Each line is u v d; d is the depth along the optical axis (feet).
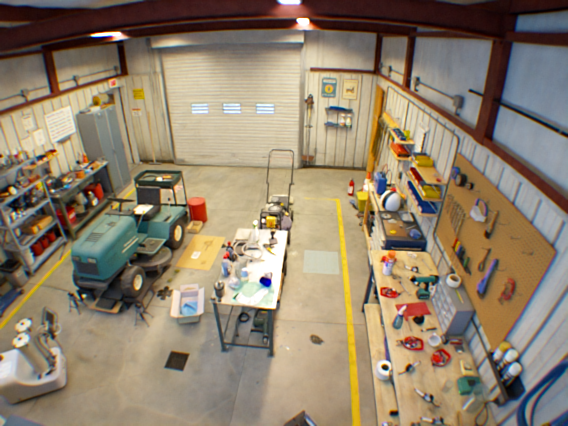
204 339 10.646
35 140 14.044
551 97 4.436
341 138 22.722
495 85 5.971
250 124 22.677
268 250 10.917
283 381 9.291
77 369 9.112
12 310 10.993
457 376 6.250
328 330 11.058
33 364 7.630
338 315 11.672
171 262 14.308
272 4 5.907
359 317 11.562
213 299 8.925
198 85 21.551
